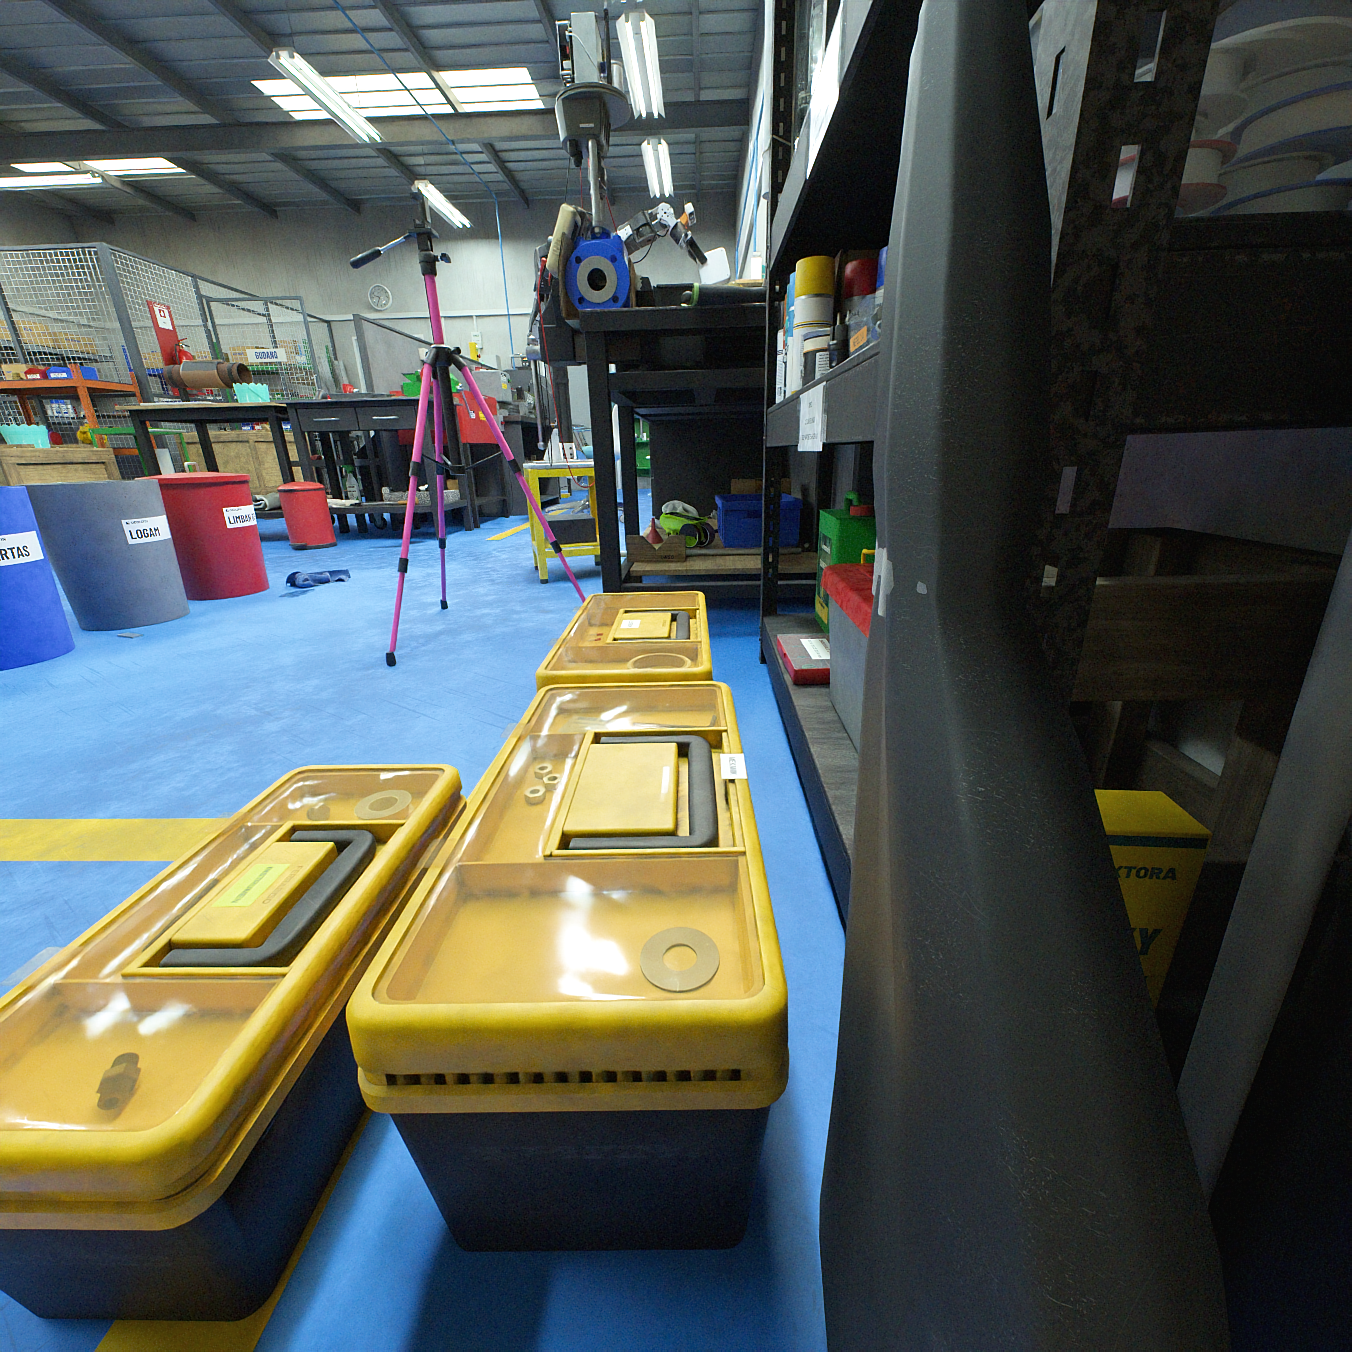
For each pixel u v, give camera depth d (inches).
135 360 212.36
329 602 89.41
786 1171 17.60
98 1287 14.00
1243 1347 11.93
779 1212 16.66
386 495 156.46
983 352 8.12
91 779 40.64
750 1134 13.66
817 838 32.56
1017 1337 6.01
